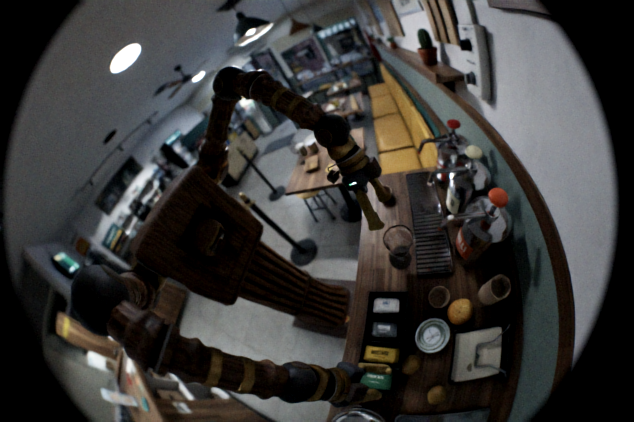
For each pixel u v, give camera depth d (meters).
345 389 0.186
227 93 0.348
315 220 2.037
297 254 1.835
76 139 0.747
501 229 0.241
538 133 0.132
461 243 0.356
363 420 0.202
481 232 0.270
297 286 0.859
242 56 3.424
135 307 0.122
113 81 0.783
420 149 0.507
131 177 3.272
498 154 0.314
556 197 0.110
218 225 0.456
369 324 0.431
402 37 0.809
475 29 0.151
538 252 0.162
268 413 0.847
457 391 0.181
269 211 2.611
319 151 1.523
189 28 1.091
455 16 0.199
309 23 2.671
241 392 0.133
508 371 0.116
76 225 1.624
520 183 0.227
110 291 0.103
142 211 3.202
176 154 4.057
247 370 0.151
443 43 0.368
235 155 3.767
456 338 0.277
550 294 0.096
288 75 3.893
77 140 0.777
